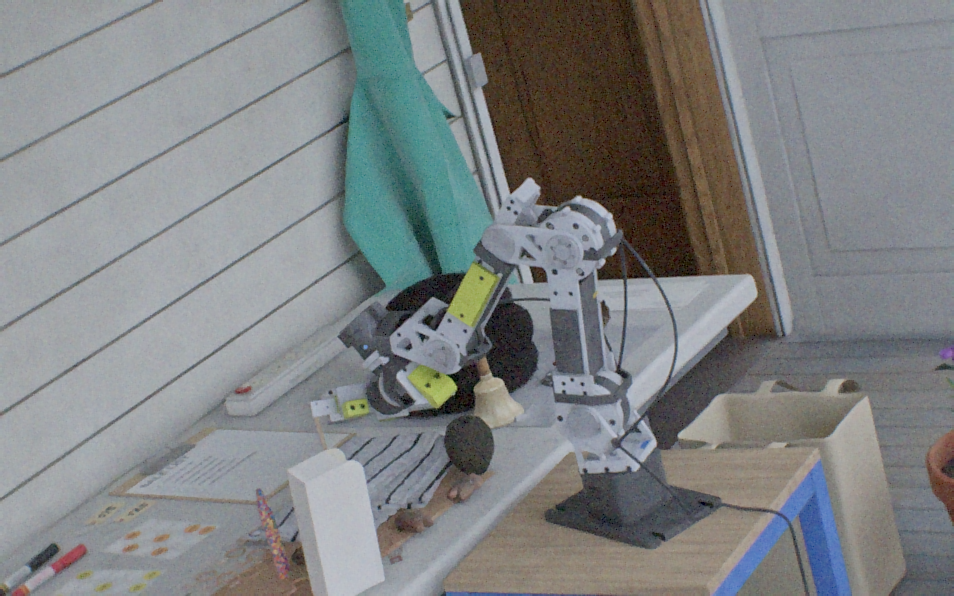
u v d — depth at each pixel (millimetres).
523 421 3273
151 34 3648
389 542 2928
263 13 3877
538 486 3015
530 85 5945
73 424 3481
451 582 2812
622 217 5959
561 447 3154
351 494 2813
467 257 4007
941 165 4937
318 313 3977
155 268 3640
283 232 3905
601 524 2828
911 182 4995
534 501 2972
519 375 3401
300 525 2828
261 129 3864
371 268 4105
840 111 5020
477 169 4384
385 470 3139
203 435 3564
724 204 5305
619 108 5828
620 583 2684
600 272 6071
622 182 5918
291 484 2799
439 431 3194
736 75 5260
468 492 3050
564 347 2759
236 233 3804
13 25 3402
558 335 2756
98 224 3537
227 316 3779
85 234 3513
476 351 2862
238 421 3592
